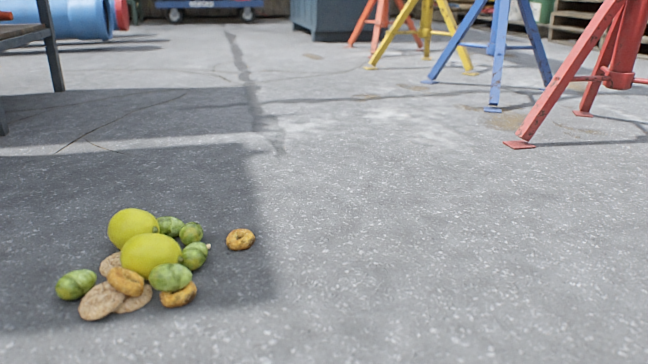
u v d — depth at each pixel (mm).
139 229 733
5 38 1461
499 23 1676
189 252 706
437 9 5909
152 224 749
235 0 5202
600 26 1183
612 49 1378
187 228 769
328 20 3514
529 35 1867
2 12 1675
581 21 3795
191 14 5851
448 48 1999
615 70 1255
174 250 685
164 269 628
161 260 666
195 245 720
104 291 633
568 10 3727
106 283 650
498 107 1679
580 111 1601
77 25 3011
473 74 2305
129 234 730
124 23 3538
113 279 618
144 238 678
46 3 1798
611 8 1169
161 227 791
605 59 1412
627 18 1202
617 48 1240
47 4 1808
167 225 795
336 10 3497
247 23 5385
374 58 2452
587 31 1202
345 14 3523
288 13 6101
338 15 3515
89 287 653
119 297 623
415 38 3147
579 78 1243
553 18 3728
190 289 650
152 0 5688
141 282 647
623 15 1215
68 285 631
